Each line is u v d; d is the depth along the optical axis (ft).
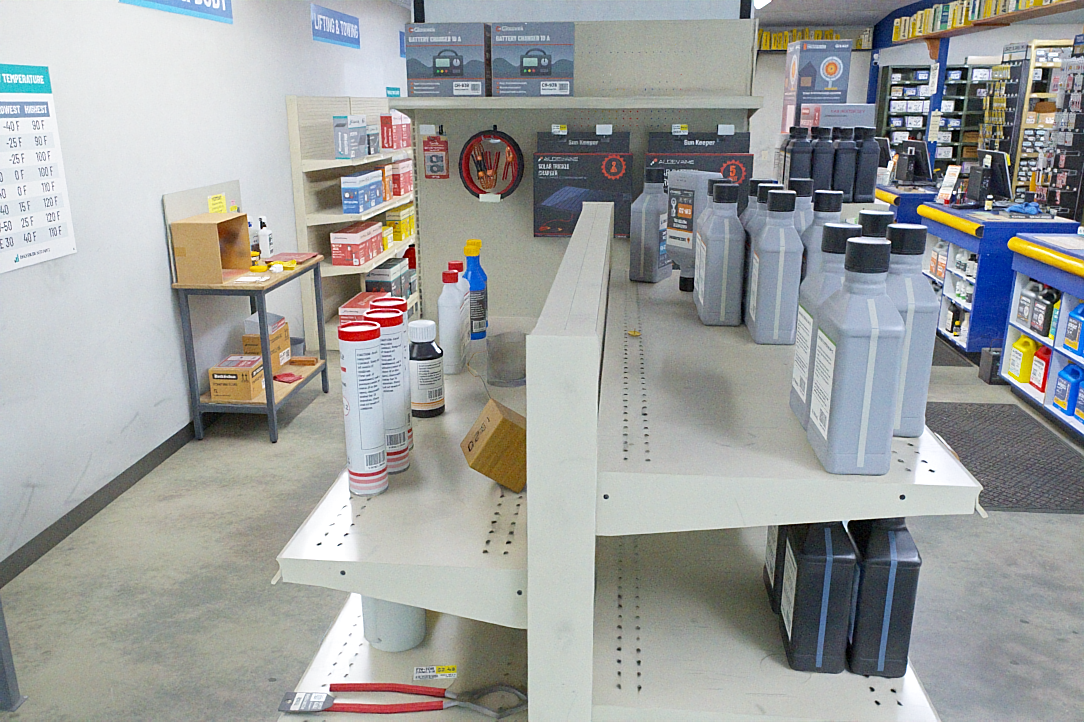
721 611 4.052
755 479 3.092
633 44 10.071
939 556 11.622
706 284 5.102
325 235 21.851
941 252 21.728
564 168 10.144
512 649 4.463
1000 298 19.397
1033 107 34.265
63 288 12.000
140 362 13.981
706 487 3.120
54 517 11.937
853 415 3.036
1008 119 31.770
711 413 3.727
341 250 20.772
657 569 4.417
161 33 14.351
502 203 10.747
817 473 3.124
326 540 3.516
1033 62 30.617
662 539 4.719
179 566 11.424
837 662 3.575
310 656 9.562
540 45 9.365
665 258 6.462
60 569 11.359
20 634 9.972
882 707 3.408
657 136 9.977
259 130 18.301
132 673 9.286
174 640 9.853
